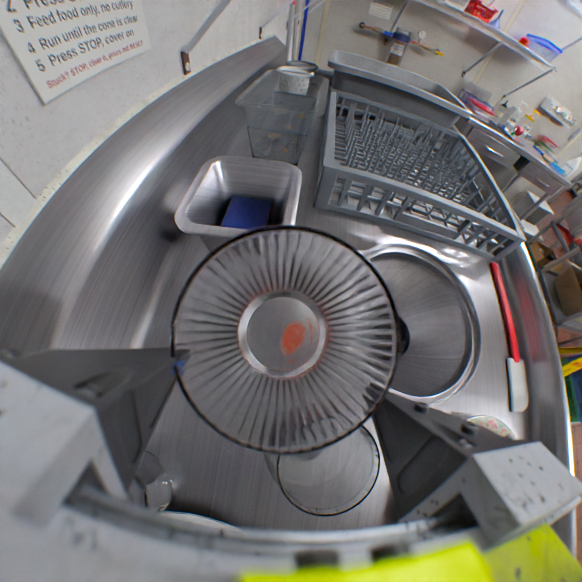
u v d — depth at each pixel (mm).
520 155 1062
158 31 194
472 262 450
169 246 345
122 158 216
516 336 383
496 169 1636
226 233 270
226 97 375
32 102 104
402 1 770
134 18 148
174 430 255
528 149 1066
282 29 727
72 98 138
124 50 162
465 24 772
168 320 316
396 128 639
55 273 156
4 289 120
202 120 323
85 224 182
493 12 571
